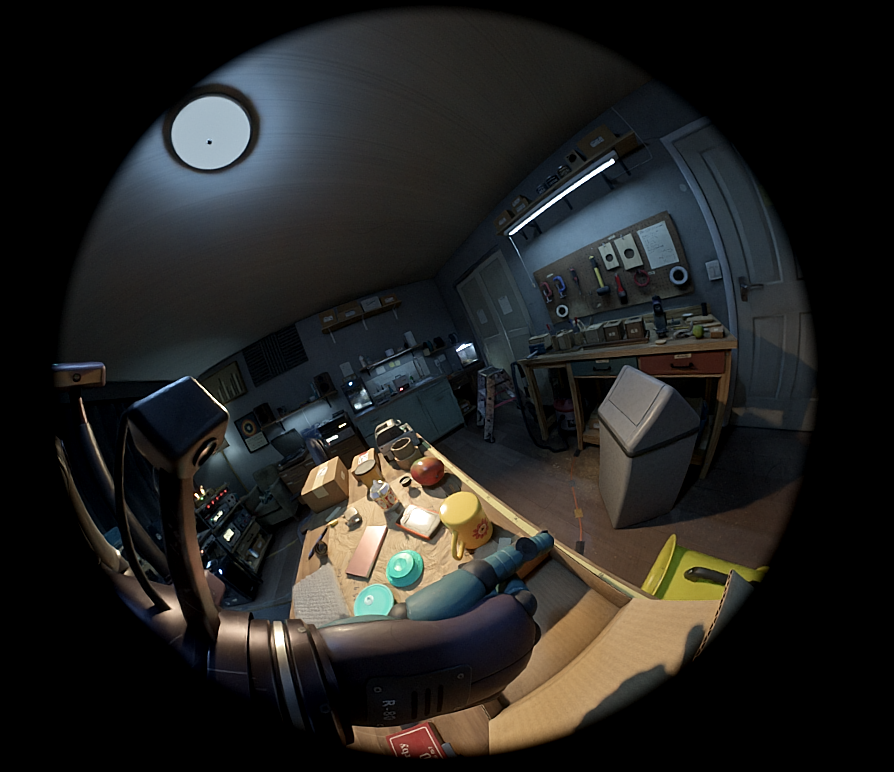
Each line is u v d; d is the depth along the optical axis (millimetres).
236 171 251
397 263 1999
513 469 1442
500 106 327
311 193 624
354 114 281
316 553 341
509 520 309
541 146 605
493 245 1699
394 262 1945
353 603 196
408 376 2823
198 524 615
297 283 1399
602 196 641
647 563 295
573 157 555
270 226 669
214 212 339
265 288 1167
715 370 297
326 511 535
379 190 833
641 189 405
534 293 1618
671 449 367
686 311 538
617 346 775
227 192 306
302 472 1795
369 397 2238
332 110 225
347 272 1700
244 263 779
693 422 306
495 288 2044
